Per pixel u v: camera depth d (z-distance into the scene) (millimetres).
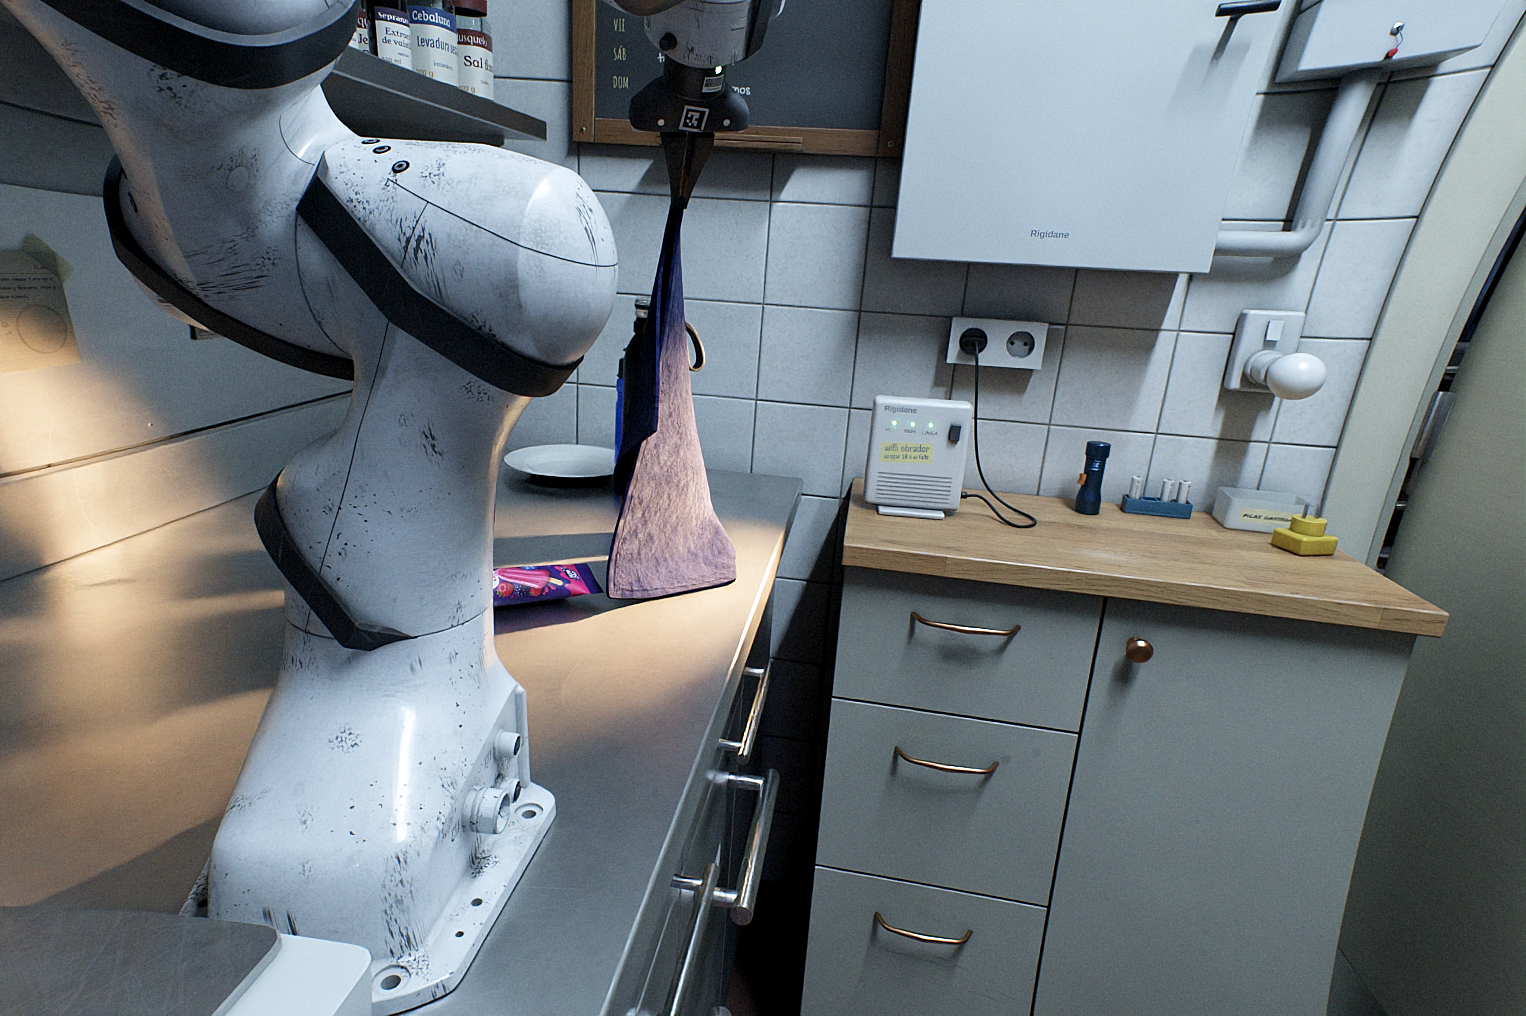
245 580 903
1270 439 1330
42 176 908
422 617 480
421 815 452
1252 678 1102
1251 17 1098
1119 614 1108
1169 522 1300
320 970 380
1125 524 1277
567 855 536
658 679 749
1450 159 1202
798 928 1698
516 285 401
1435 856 1205
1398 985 1276
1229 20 1102
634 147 1373
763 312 1406
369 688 477
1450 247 1222
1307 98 1214
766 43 1292
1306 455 1326
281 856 432
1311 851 1148
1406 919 1255
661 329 935
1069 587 1085
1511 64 1174
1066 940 1243
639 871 526
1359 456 1302
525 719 560
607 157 1384
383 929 438
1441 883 1196
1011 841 1218
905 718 1197
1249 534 1266
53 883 508
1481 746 1140
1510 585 1120
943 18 1148
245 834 439
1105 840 1193
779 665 1567
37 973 379
